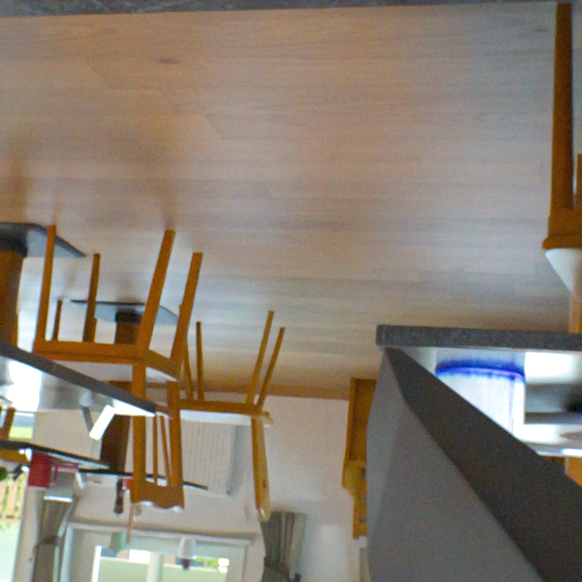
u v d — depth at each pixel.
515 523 0.072
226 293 4.629
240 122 2.728
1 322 3.950
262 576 6.767
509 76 2.327
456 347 1.178
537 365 1.231
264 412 4.836
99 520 7.193
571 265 1.954
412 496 0.090
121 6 0.483
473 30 2.142
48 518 7.199
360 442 6.429
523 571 0.067
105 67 2.481
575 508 0.076
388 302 4.505
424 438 0.088
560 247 1.858
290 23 2.187
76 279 4.640
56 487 4.051
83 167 3.186
